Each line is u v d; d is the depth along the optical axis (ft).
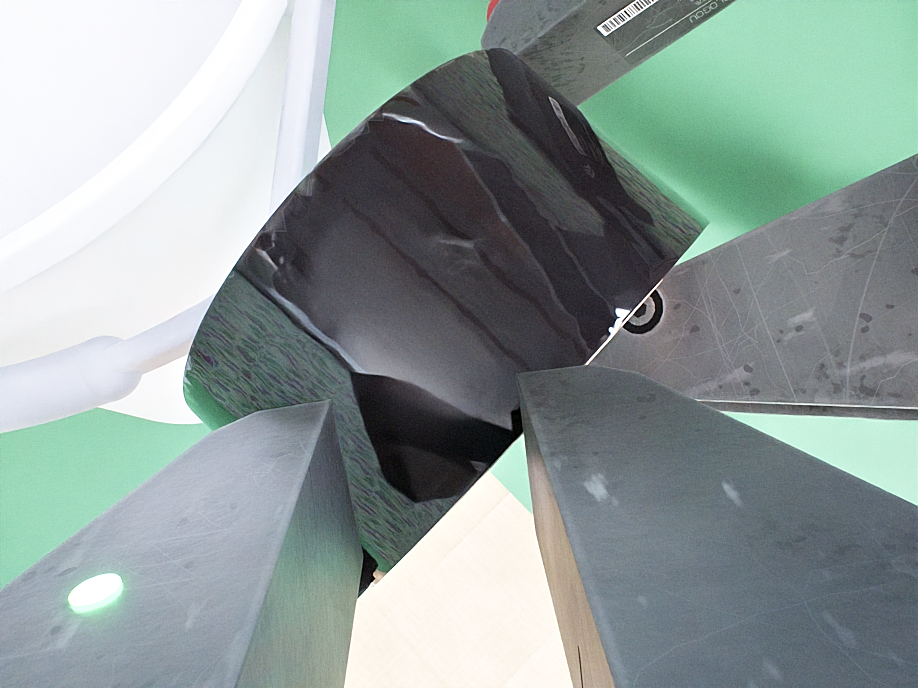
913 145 1.672
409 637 1.420
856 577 0.173
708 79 1.788
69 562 0.229
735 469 0.226
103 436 1.640
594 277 0.357
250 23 0.750
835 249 0.344
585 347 0.346
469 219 0.357
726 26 1.834
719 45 1.817
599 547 0.197
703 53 1.814
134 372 0.772
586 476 0.233
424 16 1.944
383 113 0.368
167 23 1.483
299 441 0.289
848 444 1.468
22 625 0.201
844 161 1.677
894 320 0.324
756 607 0.168
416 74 1.884
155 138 0.709
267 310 0.368
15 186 1.576
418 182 0.359
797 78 1.763
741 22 1.833
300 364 0.369
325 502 0.287
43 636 0.195
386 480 0.368
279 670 0.200
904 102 1.711
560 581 0.248
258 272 0.366
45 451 1.642
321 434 0.297
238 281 0.371
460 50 1.895
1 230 1.558
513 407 0.344
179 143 0.732
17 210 1.592
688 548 0.192
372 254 0.355
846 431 1.477
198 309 0.743
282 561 0.218
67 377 0.750
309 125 0.764
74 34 1.476
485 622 1.415
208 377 0.405
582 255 0.360
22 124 1.538
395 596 1.448
